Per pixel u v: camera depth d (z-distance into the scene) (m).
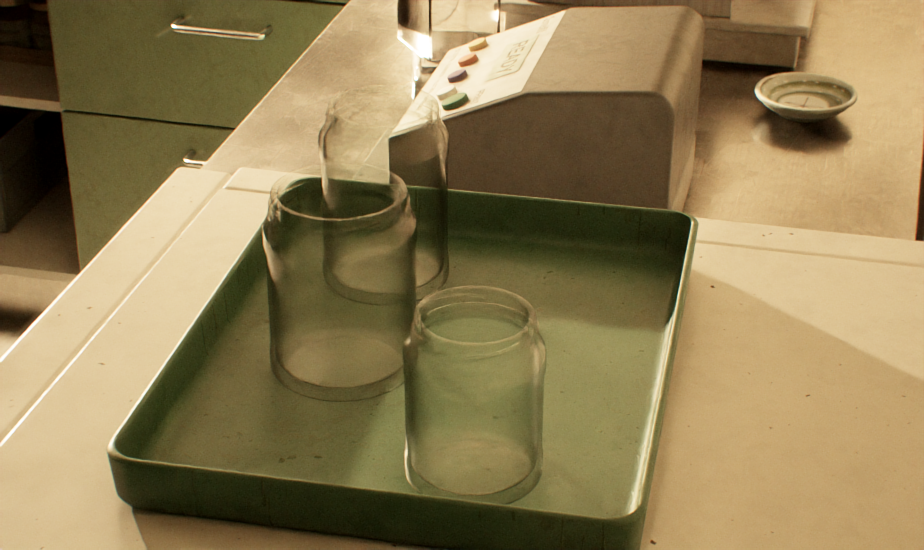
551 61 1.339
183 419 0.813
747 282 0.949
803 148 1.570
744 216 1.446
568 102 1.279
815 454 0.801
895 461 0.797
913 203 1.470
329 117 1.625
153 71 2.622
